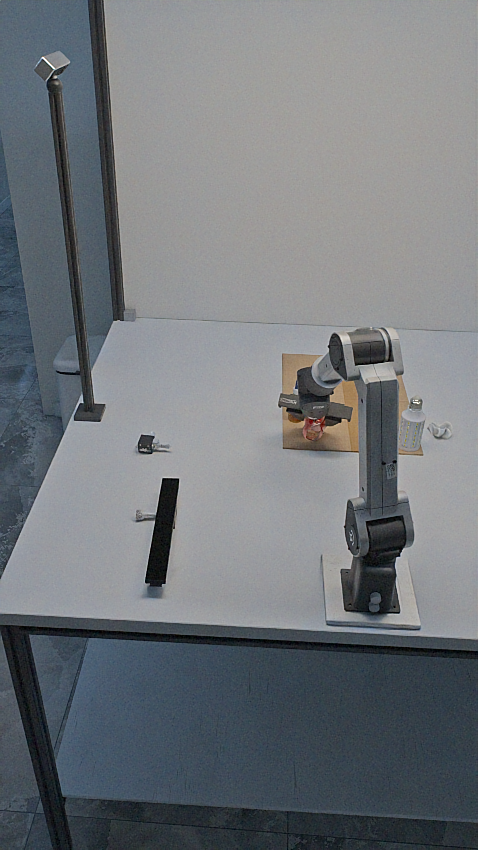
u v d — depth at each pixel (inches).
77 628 45.36
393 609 45.18
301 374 51.64
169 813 67.52
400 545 43.68
